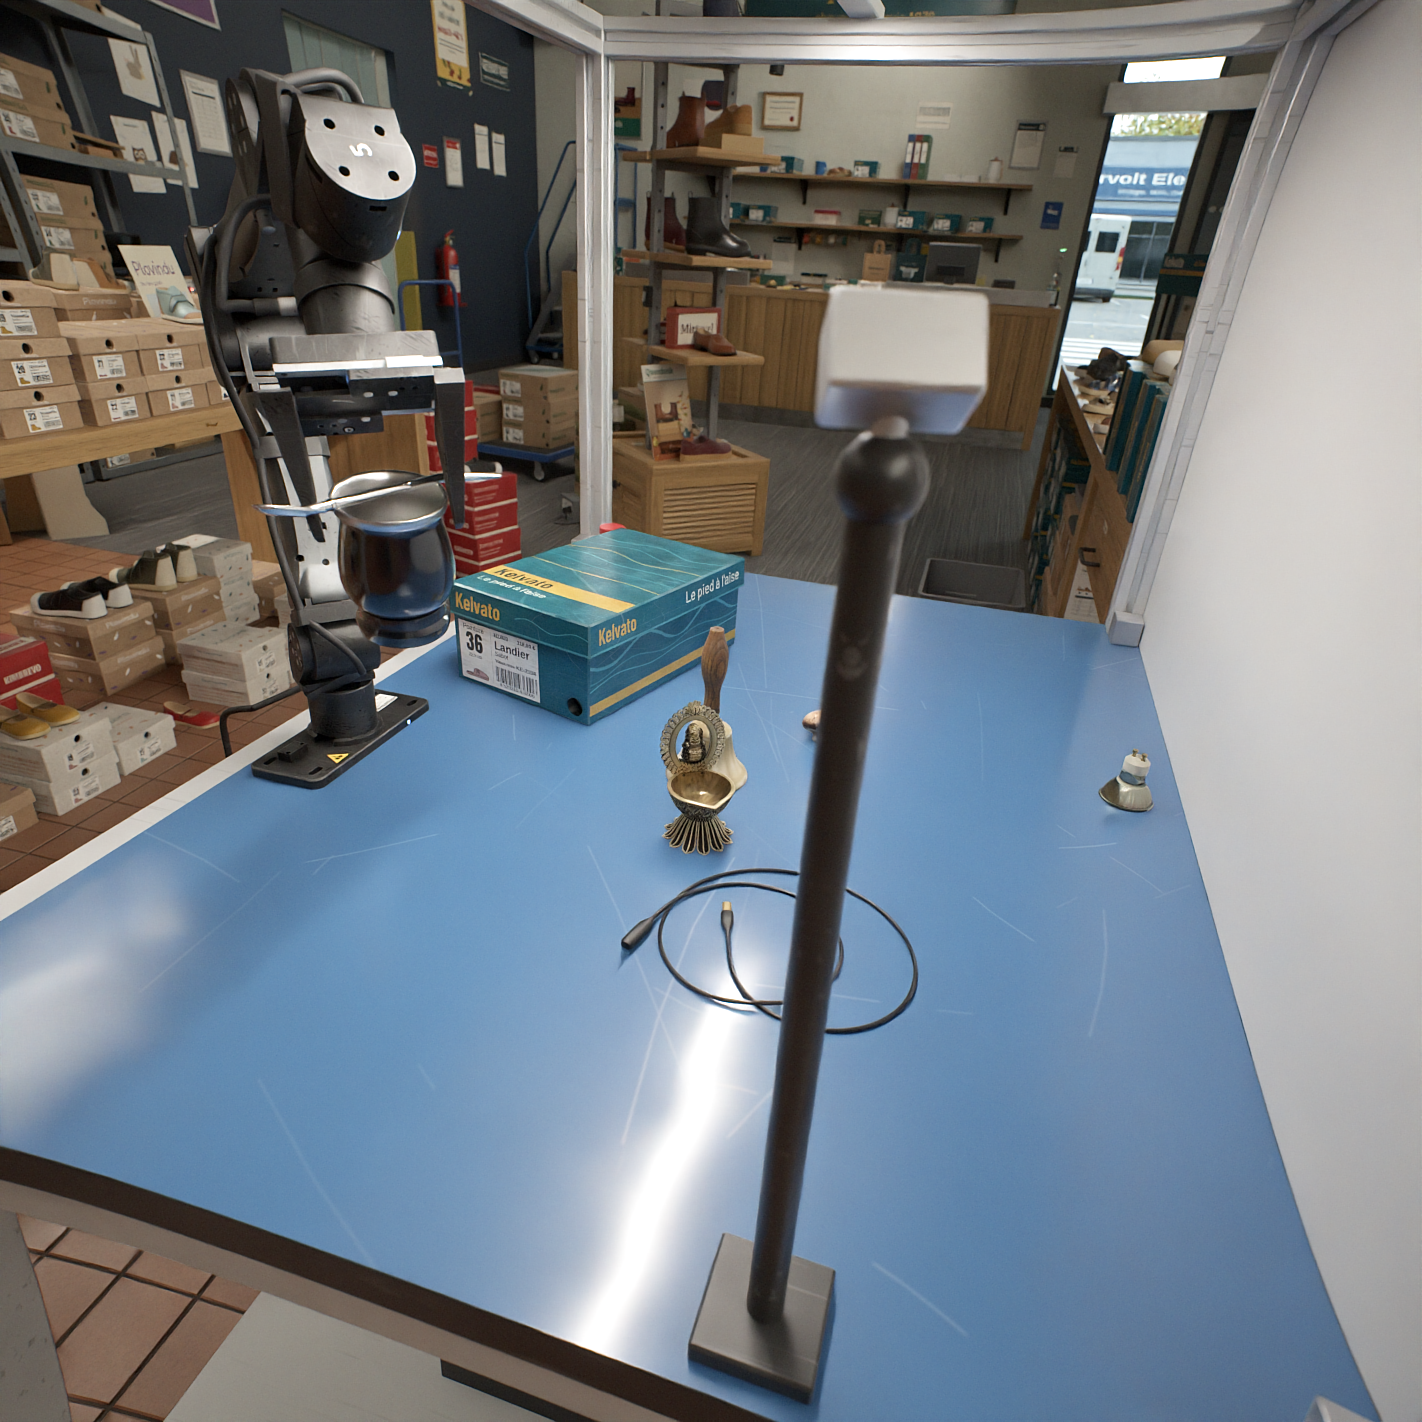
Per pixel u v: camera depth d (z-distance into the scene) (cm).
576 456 465.2
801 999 36.2
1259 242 110.4
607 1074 59.4
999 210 814.1
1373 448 64.5
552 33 112.0
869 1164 54.9
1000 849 84.5
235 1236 50.7
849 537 28.1
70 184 421.9
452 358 817.1
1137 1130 58.3
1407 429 60.1
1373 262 73.2
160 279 244.8
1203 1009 68.0
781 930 72.6
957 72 782.5
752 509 406.7
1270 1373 46.8
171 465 491.0
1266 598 80.1
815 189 845.7
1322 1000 55.5
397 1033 61.5
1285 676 71.9
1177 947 74.0
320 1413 89.9
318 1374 92.5
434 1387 91.8
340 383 63.9
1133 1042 64.7
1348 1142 50.1
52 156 413.7
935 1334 46.7
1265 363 96.0
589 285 136.9
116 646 262.8
